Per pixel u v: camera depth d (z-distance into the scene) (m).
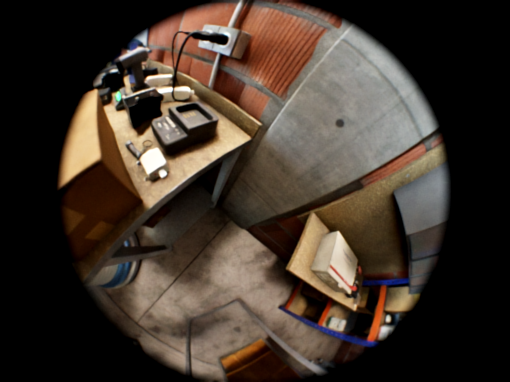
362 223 0.323
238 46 0.171
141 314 0.373
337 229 0.417
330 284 0.311
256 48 0.182
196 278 0.744
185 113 0.240
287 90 0.241
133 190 0.137
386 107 0.117
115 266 0.337
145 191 0.173
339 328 0.365
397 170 0.176
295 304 0.840
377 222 0.278
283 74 0.213
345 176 0.283
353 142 0.217
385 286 0.333
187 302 0.615
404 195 0.156
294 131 0.296
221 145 0.300
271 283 0.975
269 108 0.303
